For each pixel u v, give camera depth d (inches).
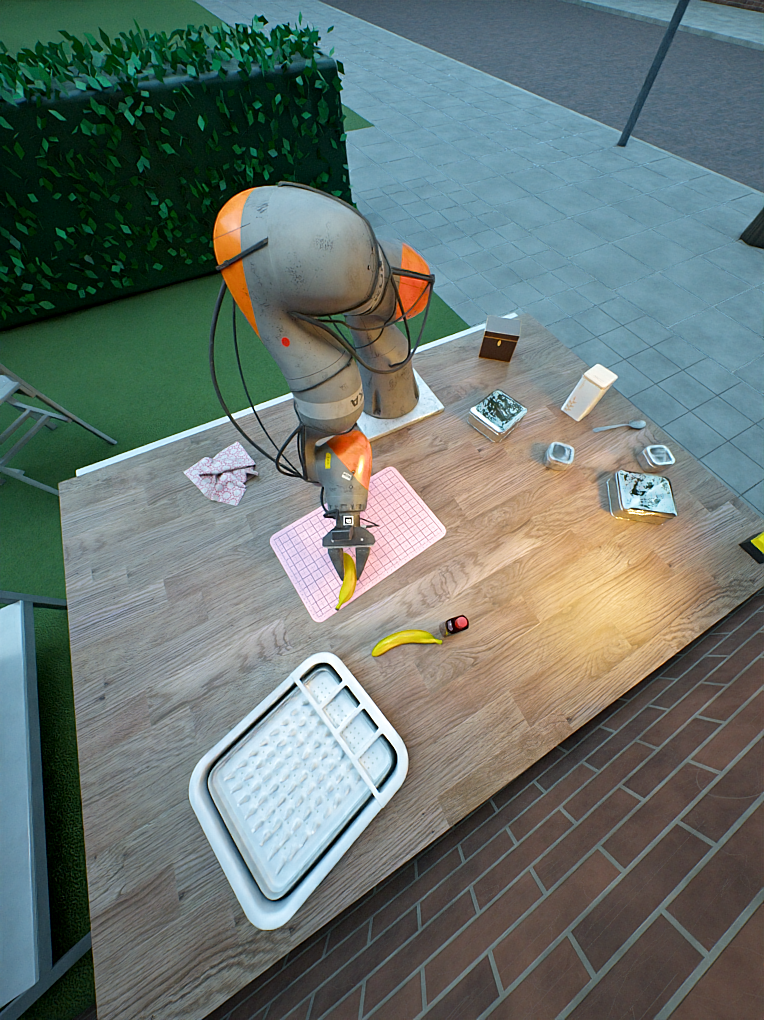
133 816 23.80
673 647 29.50
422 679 28.07
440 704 27.25
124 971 20.47
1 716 41.99
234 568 32.30
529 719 26.85
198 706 26.96
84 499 35.58
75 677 27.81
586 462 38.68
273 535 33.82
